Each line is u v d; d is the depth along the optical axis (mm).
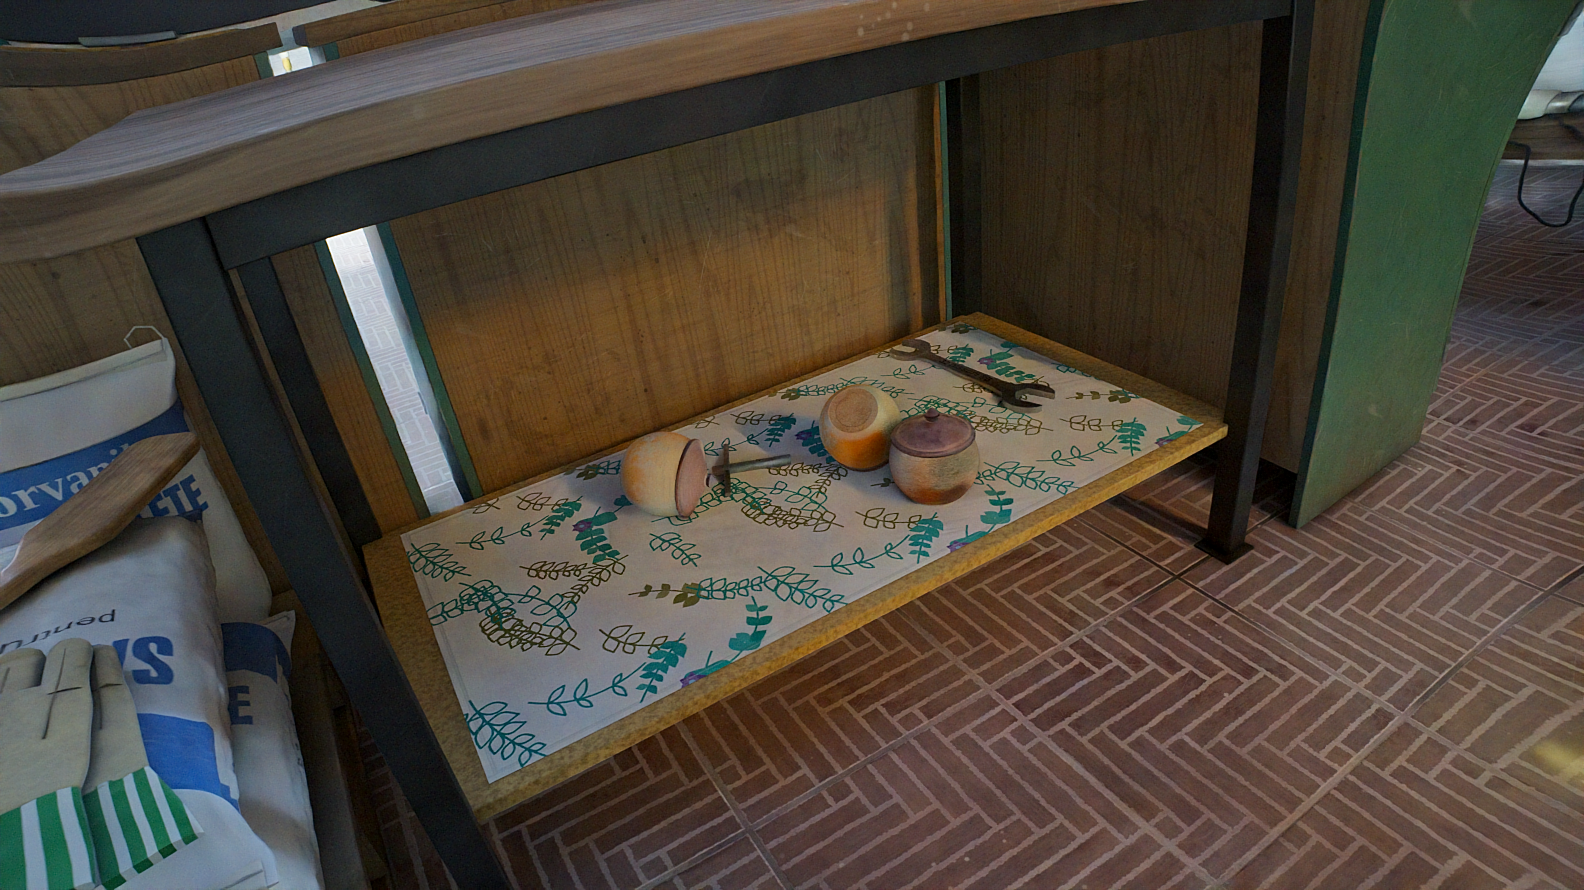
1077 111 1362
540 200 1234
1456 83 1046
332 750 950
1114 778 966
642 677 901
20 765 502
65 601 684
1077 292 1503
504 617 1012
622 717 857
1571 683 975
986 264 1681
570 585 1047
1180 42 1157
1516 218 2219
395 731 675
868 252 1552
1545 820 846
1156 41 1189
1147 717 1031
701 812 1000
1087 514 1379
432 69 592
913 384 1375
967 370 1372
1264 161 980
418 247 1176
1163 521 1340
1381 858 825
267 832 691
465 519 1204
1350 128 996
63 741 518
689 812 1002
